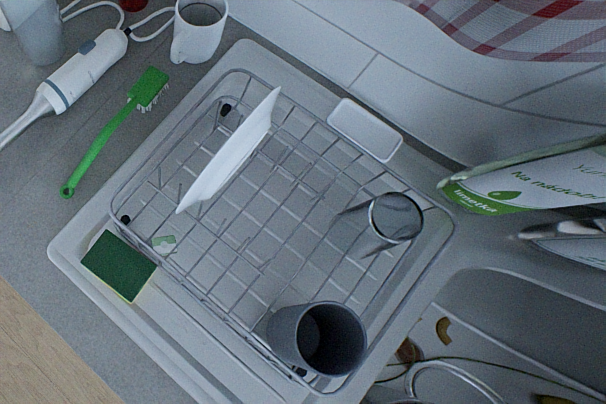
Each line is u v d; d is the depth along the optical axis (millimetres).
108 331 563
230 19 695
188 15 658
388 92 575
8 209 634
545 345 612
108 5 731
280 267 568
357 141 599
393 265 551
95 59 640
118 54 660
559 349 605
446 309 670
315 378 498
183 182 620
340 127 608
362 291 545
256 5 638
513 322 605
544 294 536
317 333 510
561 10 349
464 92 503
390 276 522
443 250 458
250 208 597
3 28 728
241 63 664
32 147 662
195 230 596
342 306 415
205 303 564
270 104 435
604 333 548
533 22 358
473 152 558
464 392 641
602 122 479
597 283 524
